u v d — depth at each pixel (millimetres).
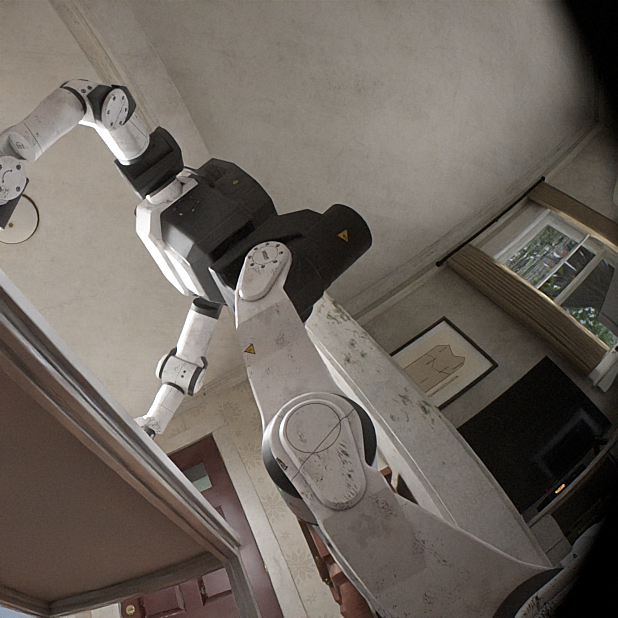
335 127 1890
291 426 418
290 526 1879
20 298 449
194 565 850
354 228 617
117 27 1370
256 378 549
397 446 754
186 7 1587
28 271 2320
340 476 342
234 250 753
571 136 1703
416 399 785
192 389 1088
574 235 1447
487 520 497
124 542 769
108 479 626
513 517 455
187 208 868
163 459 618
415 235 2272
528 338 1486
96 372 2768
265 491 2122
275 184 2077
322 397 423
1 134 638
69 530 721
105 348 2655
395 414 802
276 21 1602
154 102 1533
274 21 1602
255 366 564
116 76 1705
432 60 1621
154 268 2345
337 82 1752
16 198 651
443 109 1779
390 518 293
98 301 2452
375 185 2075
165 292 2439
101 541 758
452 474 615
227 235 774
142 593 883
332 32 1608
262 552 1860
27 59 1712
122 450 520
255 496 2124
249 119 1881
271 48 1678
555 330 1312
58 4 1562
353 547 303
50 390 464
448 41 1541
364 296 2511
